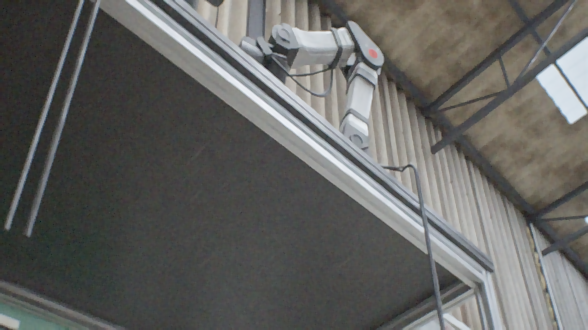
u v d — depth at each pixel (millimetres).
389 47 5710
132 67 804
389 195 997
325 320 1318
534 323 6088
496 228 6472
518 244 6784
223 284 1202
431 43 5635
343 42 1318
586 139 6677
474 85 6058
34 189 980
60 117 482
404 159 5298
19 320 1384
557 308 6798
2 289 1152
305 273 1179
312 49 1256
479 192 6605
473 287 1167
